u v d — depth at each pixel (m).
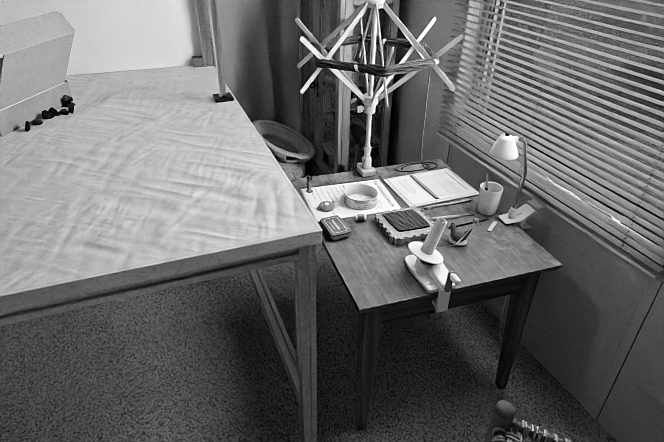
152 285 0.932
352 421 1.497
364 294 1.200
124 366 1.664
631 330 1.329
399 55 2.163
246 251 0.956
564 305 1.545
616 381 1.416
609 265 1.359
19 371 1.634
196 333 1.790
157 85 1.766
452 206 1.559
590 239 1.402
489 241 1.399
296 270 1.073
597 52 1.227
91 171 1.198
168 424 1.477
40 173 1.186
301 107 2.609
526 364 1.693
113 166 1.223
